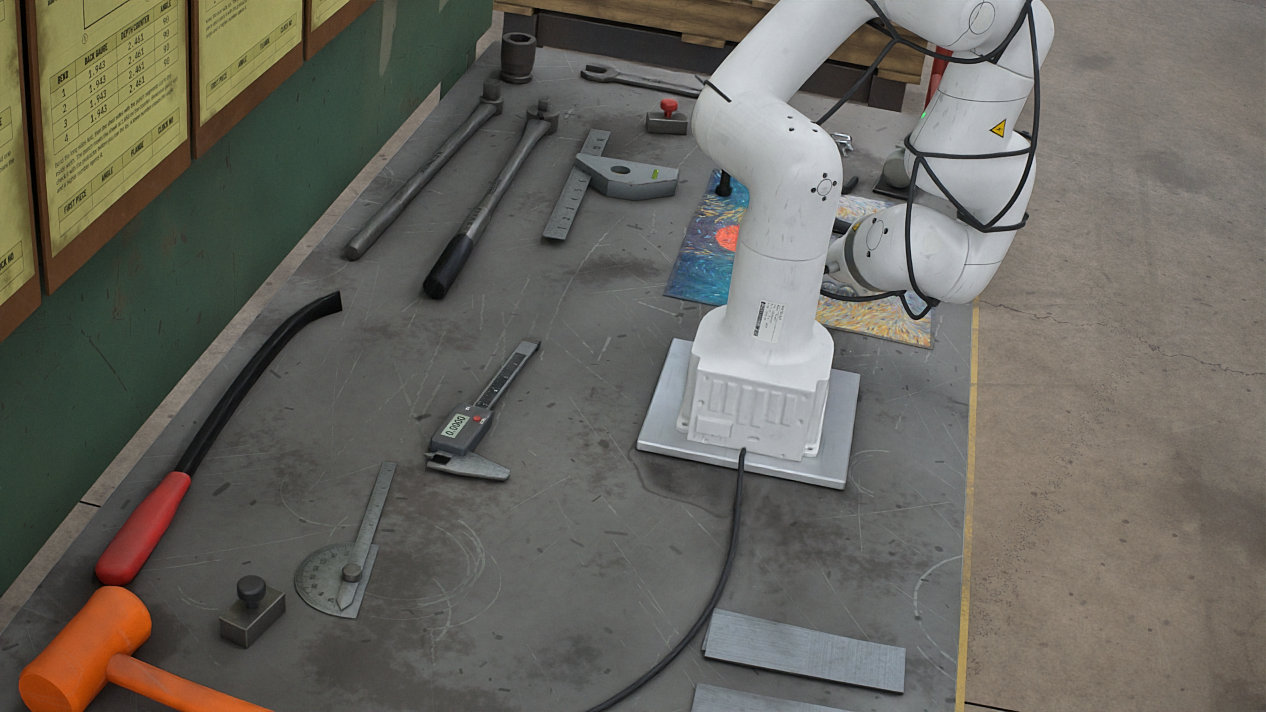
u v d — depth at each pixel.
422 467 1.331
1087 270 3.844
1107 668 2.554
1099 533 2.887
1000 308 3.617
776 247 1.324
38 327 1.083
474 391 1.440
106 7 1.035
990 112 1.368
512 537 1.263
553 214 1.740
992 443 3.118
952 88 1.379
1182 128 4.811
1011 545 2.829
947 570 1.285
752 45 1.376
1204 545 2.885
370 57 1.712
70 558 1.173
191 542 1.209
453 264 1.596
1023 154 1.395
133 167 1.132
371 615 1.163
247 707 1.023
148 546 1.173
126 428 1.267
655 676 1.141
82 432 1.186
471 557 1.235
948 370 1.565
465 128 1.904
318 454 1.330
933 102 1.400
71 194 1.043
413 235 1.689
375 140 1.793
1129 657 2.583
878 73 3.522
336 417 1.380
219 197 1.372
